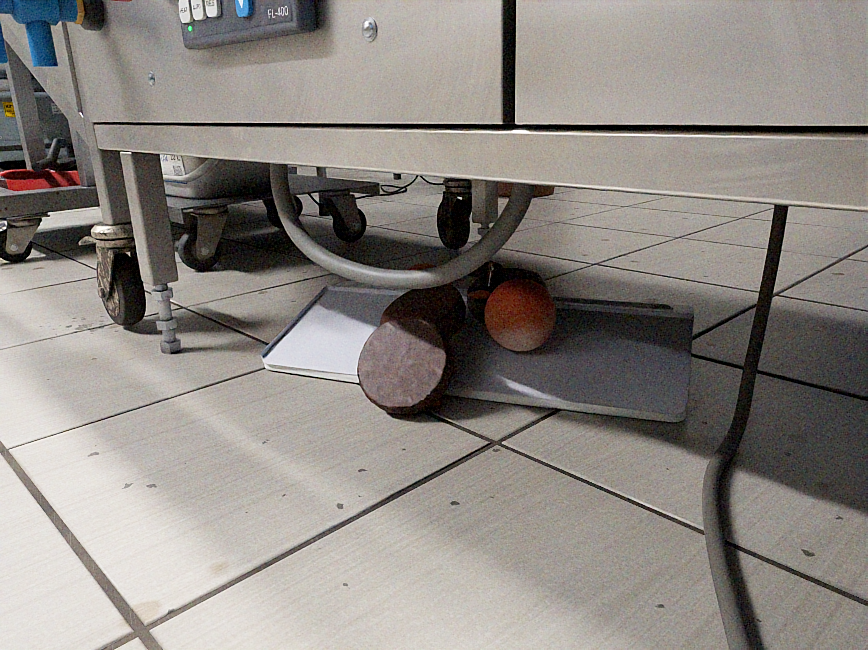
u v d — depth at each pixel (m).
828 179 0.247
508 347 0.669
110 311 0.882
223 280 1.130
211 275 1.166
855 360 0.723
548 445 0.564
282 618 0.382
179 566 0.428
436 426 0.603
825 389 0.659
